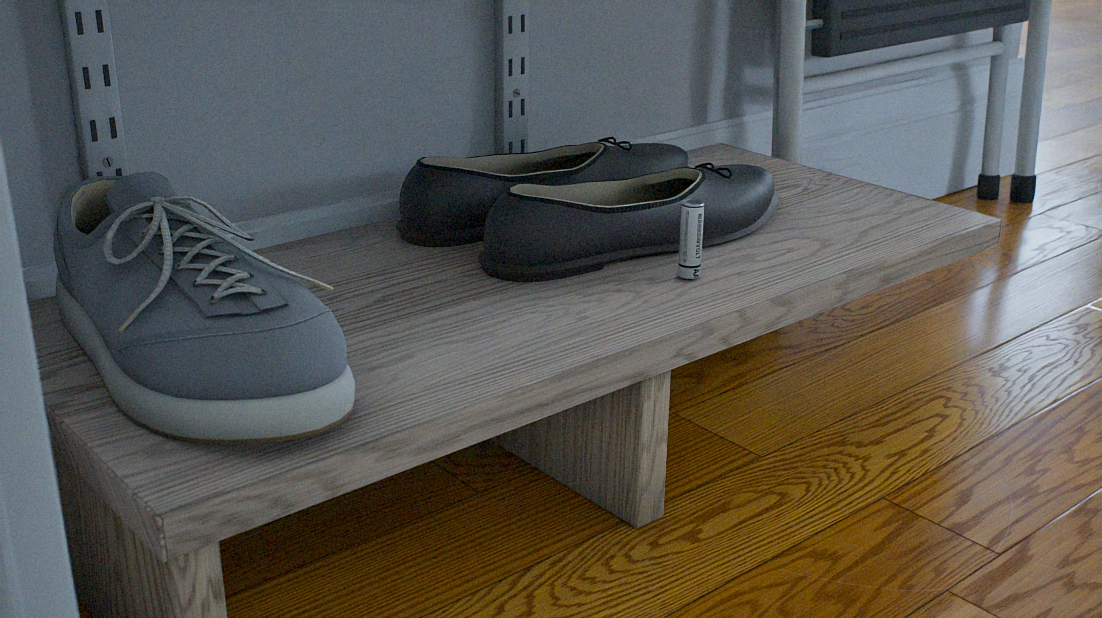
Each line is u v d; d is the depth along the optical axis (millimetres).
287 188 849
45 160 736
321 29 830
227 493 533
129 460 559
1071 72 2058
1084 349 993
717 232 840
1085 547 725
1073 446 841
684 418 874
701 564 705
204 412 556
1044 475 804
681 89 1076
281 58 817
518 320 716
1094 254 1208
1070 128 1691
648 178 867
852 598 676
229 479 544
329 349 563
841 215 908
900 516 755
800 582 689
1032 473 806
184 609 541
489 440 840
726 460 818
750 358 971
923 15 1153
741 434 852
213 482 541
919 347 994
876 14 1106
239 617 655
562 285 769
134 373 580
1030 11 1304
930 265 857
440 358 666
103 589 622
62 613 406
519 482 789
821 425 866
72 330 676
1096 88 1939
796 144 1076
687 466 810
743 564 705
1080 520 753
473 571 696
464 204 829
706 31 1075
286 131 835
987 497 777
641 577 692
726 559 710
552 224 766
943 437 851
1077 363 968
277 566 699
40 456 385
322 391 558
